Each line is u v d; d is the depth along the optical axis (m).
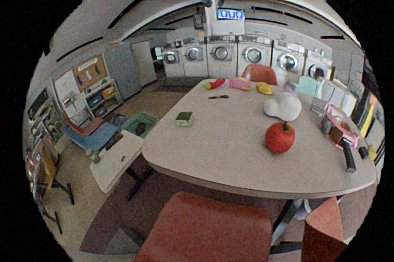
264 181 0.166
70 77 0.980
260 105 0.354
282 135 0.169
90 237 0.333
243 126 0.277
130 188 0.863
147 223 0.633
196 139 0.256
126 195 0.767
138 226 0.600
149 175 0.976
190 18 3.609
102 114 2.039
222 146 0.234
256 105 0.355
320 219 0.202
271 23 3.013
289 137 0.164
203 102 0.391
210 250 0.256
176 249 0.257
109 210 0.655
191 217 0.348
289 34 3.145
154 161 0.217
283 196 0.154
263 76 0.775
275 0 0.803
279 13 1.501
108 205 0.692
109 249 0.269
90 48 2.174
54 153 0.924
